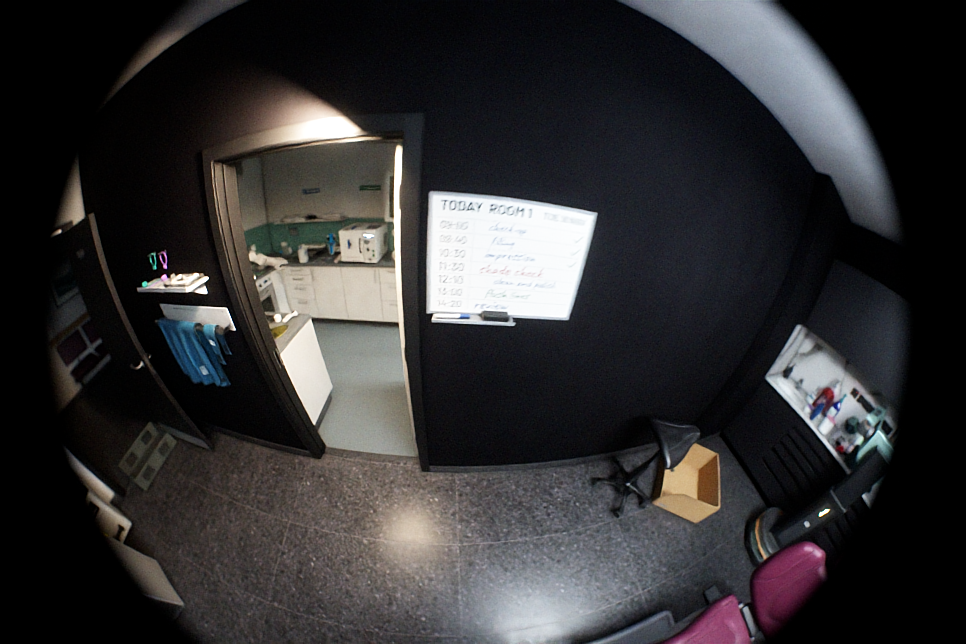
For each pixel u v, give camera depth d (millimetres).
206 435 1350
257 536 901
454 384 1195
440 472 1681
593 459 1812
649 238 871
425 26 452
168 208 568
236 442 1430
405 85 559
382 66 513
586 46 496
